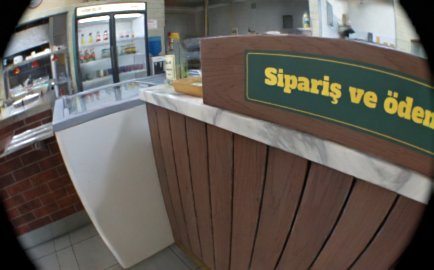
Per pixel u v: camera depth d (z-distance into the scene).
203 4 6.110
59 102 0.805
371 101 0.181
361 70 0.180
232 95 0.348
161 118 0.597
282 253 0.403
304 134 0.263
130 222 0.790
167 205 0.815
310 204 0.299
